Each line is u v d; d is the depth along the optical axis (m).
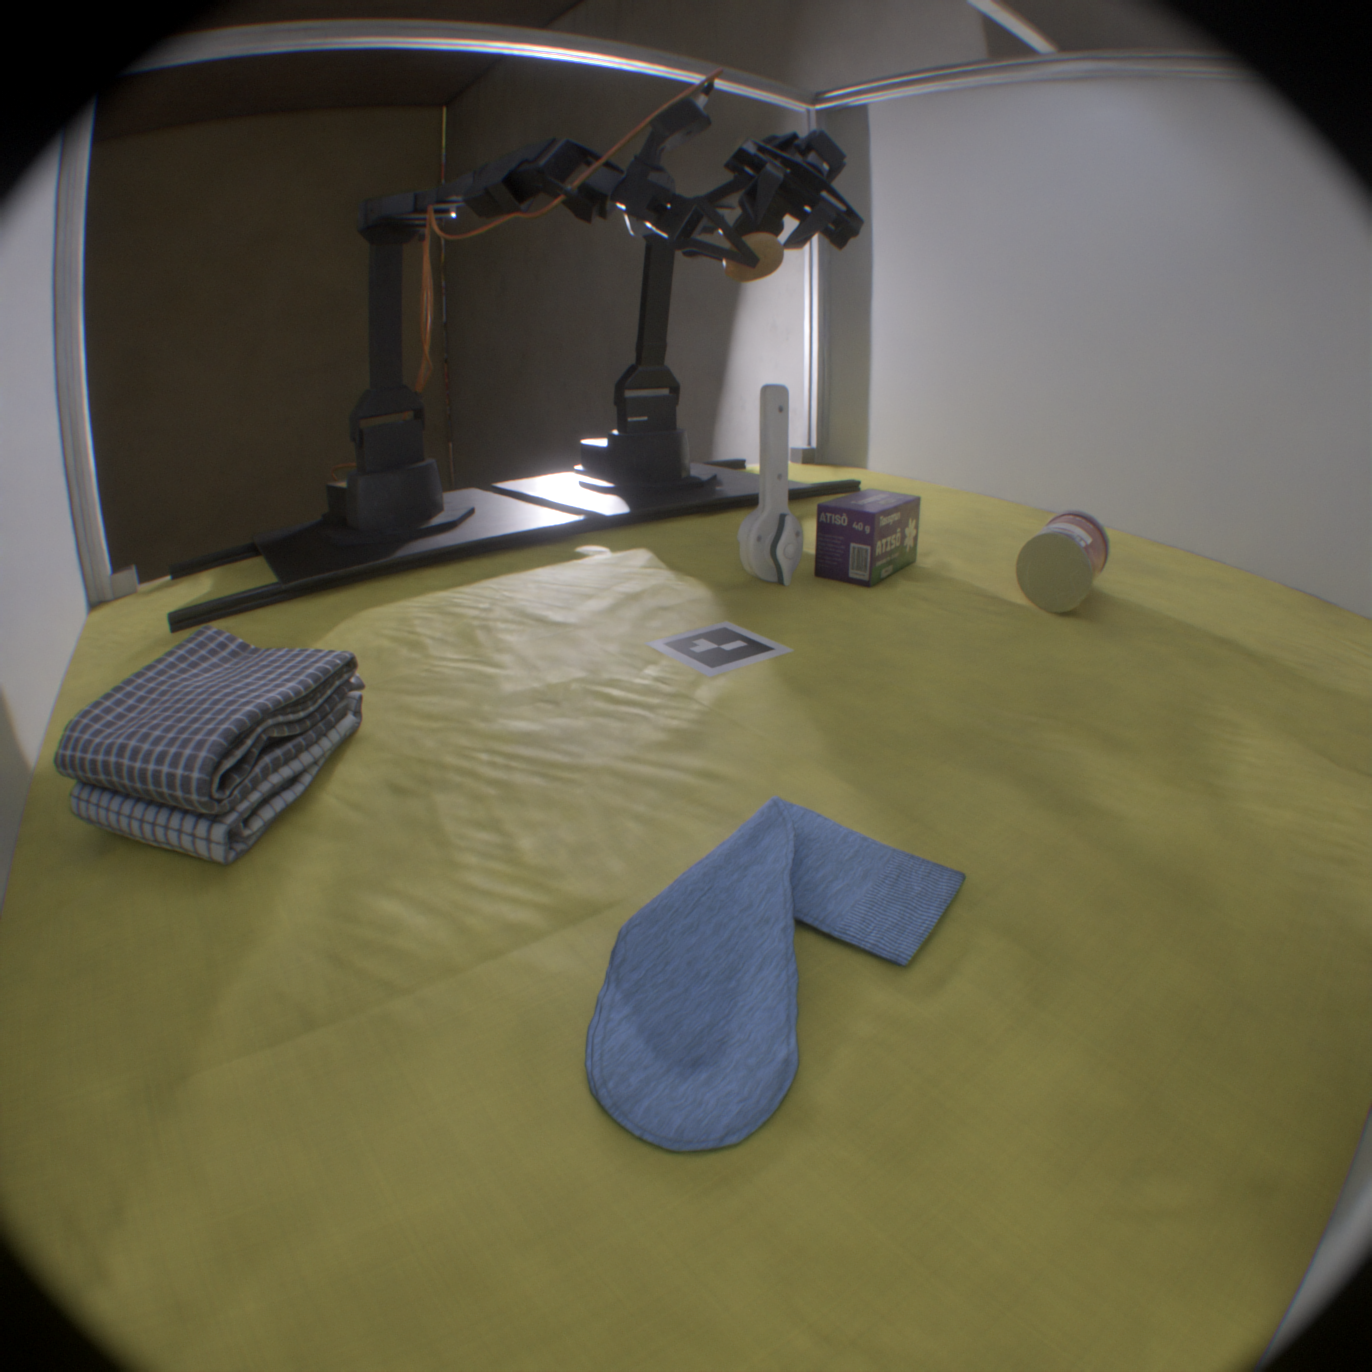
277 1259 0.169
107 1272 0.143
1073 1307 0.155
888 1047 0.261
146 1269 0.150
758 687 0.545
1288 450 0.815
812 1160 0.219
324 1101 0.231
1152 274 0.887
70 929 0.291
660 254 0.982
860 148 1.212
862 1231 0.192
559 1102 0.241
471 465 3.518
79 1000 0.250
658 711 0.512
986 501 1.248
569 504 1.030
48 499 0.620
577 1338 0.161
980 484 1.309
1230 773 0.424
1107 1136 0.211
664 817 0.401
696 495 1.072
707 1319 0.168
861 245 1.317
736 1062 0.253
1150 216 0.841
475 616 0.692
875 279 1.325
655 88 1.757
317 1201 0.192
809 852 0.358
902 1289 0.172
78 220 0.594
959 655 0.600
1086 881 0.340
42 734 0.479
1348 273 0.617
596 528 0.988
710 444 2.117
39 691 0.495
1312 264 0.659
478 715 0.509
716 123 1.647
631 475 1.132
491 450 3.291
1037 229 1.013
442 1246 0.185
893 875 0.347
